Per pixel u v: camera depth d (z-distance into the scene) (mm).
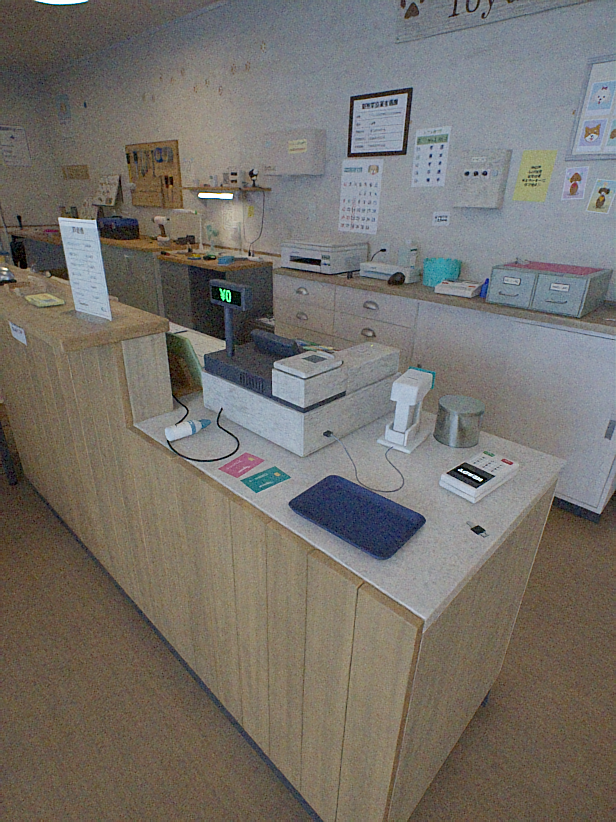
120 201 4778
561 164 2040
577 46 1884
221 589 1002
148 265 3798
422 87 2354
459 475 884
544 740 1201
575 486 1976
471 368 2165
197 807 1058
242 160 3389
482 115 2200
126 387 1077
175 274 3647
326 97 2753
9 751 1156
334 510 822
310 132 2769
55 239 4693
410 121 2446
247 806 1061
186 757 1151
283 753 1030
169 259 3616
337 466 963
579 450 1921
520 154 2138
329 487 886
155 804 1062
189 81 3532
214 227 3842
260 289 3481
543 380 1939
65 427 1463
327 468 956
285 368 948
